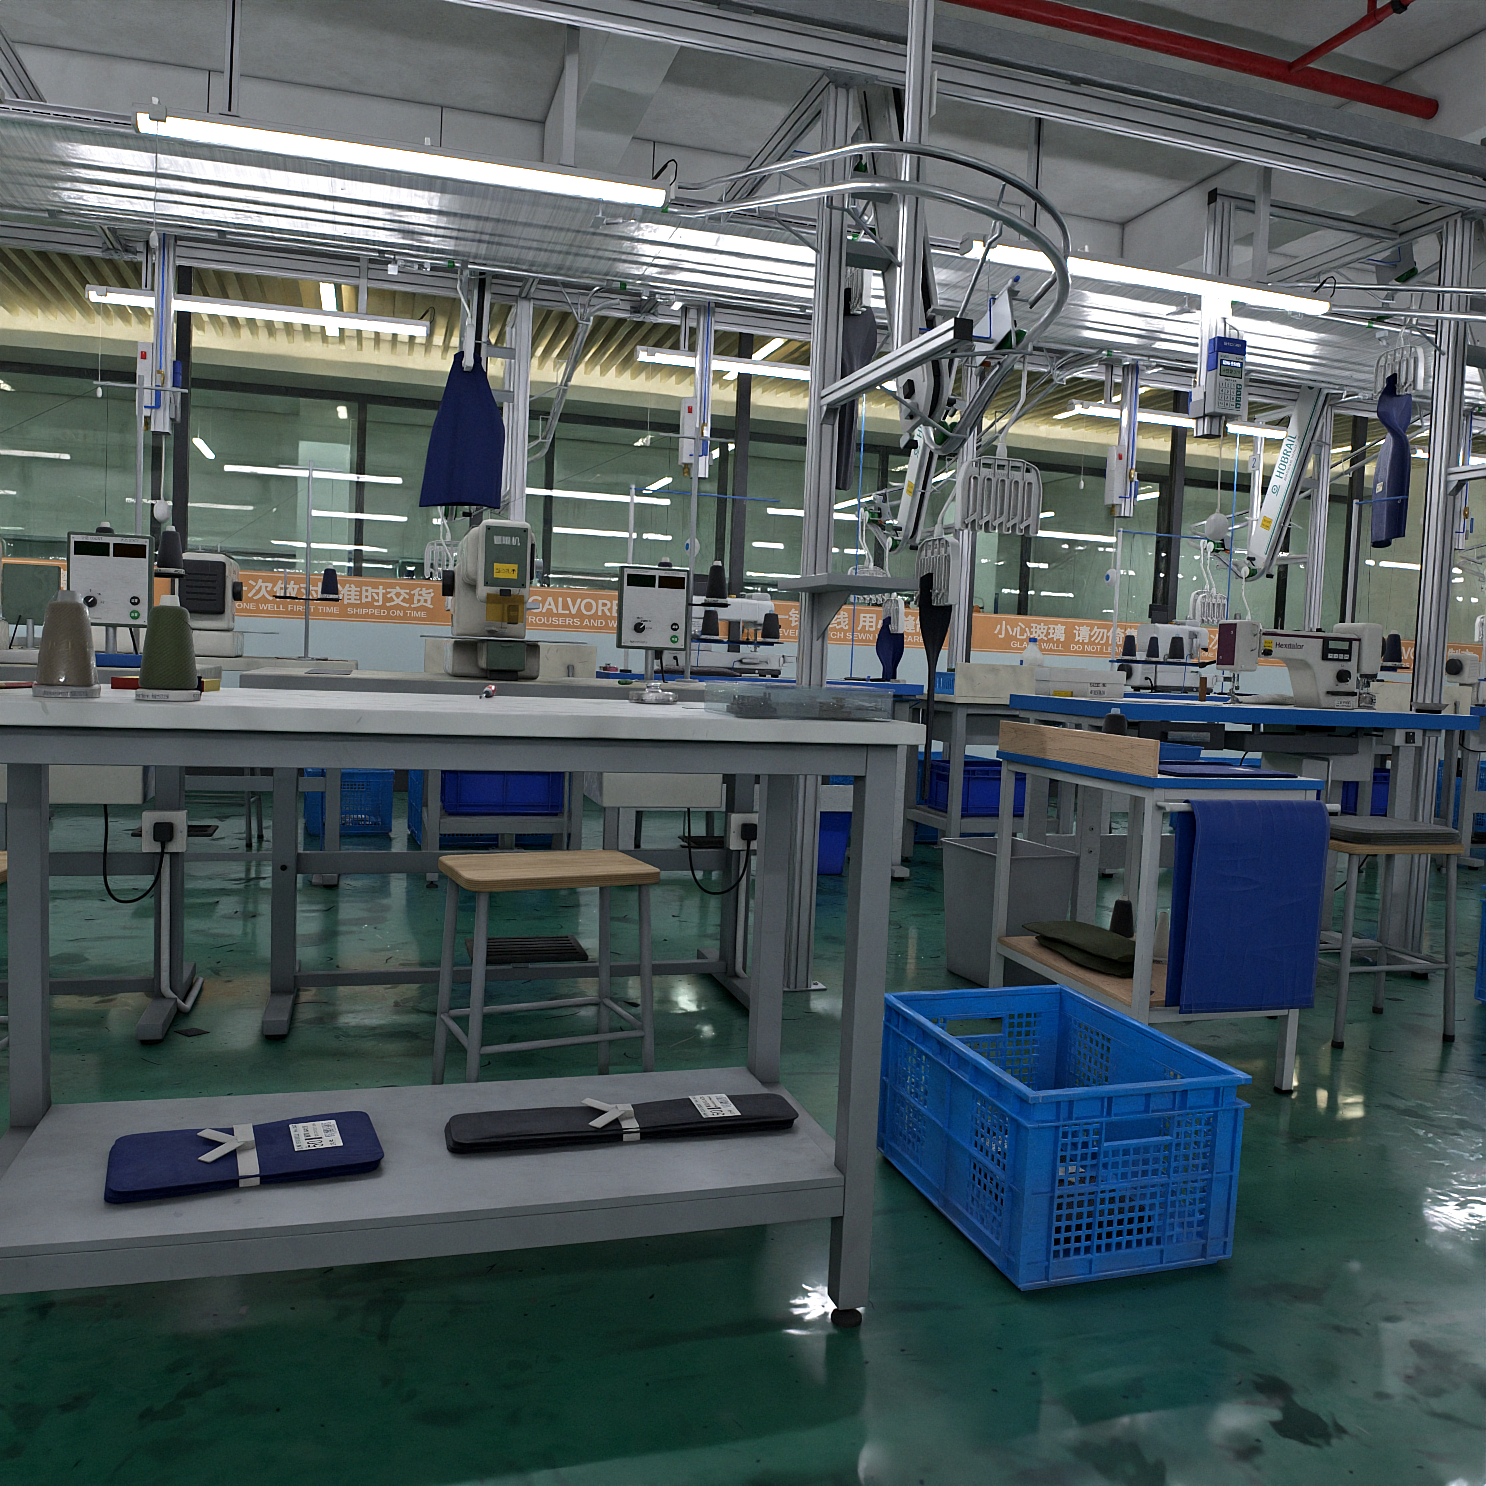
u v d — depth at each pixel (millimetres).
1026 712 3481
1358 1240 1787
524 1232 1369
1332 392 5669
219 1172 1373
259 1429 1248
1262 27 5386
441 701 1499
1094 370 5685
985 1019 2871
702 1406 1330
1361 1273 1685
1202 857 2222
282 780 2650
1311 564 6087
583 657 4208
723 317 5134
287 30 5798
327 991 2858
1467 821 5601
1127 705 3035
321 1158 1421
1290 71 5244
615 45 4966
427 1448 1234
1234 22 5359
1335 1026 2747
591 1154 1516
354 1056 2417
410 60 6075
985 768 4809
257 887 4012
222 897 3832
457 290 4802
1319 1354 1475
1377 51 5526
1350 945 2740
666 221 3611
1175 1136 1649
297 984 2701
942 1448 1272
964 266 3903
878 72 2853
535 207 3527
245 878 4152
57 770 2531
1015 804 4877
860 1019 1475
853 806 1488
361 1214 1324
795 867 3028
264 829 5237
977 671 4667
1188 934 2226
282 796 2653
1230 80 5897
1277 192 6531
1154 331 4518
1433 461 3603
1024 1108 1603
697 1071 1841
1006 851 2849
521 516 4888
